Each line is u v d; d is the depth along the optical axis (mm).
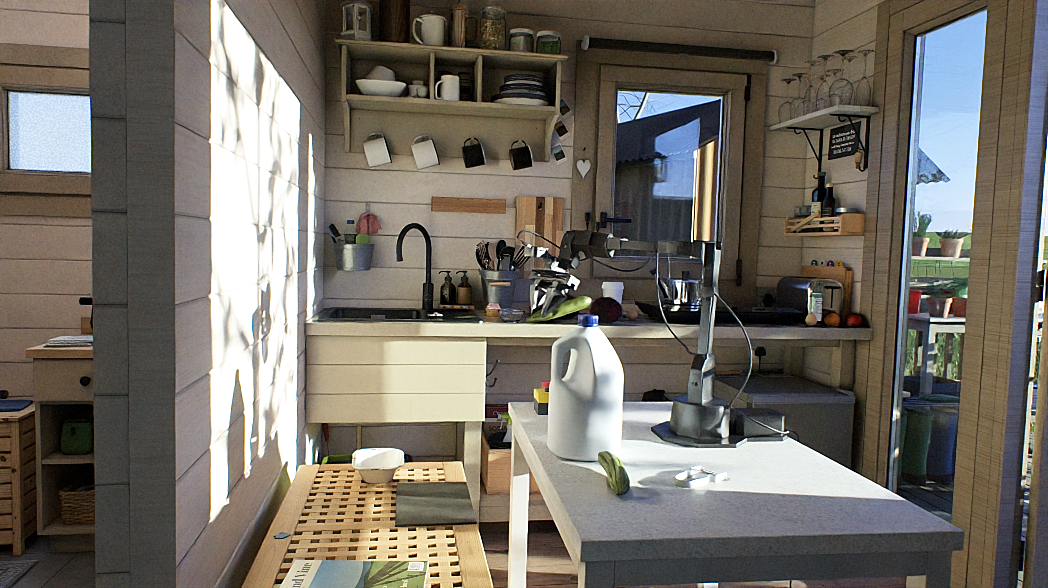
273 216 1870
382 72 2844
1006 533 2218
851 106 2780
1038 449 2189
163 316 1082
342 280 3043
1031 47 2121
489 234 3128
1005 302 2197
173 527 1106
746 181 3281
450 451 3168
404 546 1593
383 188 3043
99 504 1088
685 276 2983
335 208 3017
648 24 3179
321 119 2866
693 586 2481
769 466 1389
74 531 2560
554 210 3139
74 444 2591
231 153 1412
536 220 3129
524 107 2898
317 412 2524
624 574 1032
